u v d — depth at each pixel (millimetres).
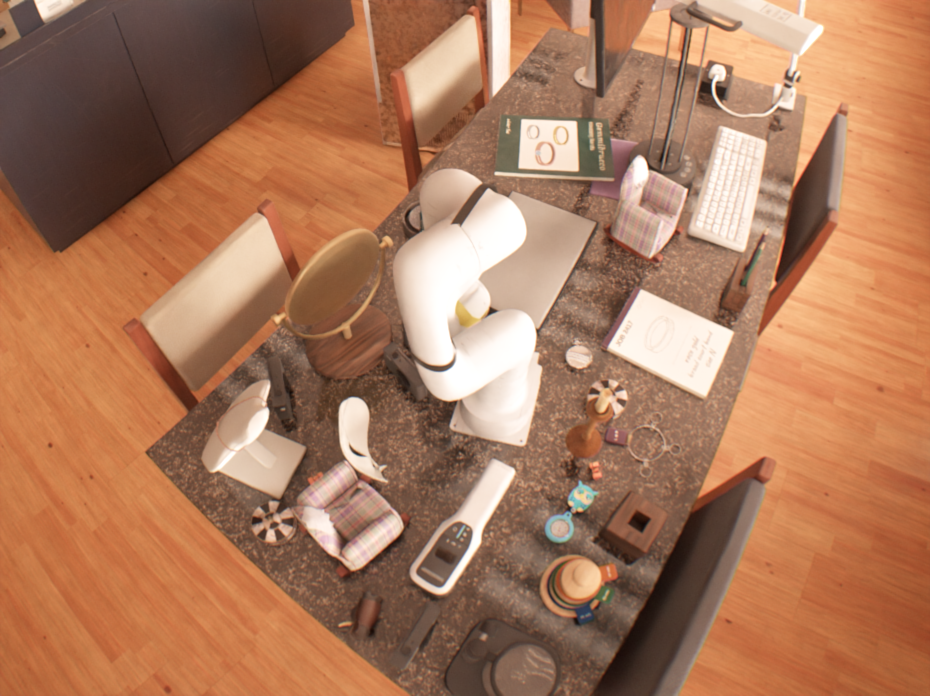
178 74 2542
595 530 650
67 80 2162
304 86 3080
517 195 1241
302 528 741
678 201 1014
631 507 628
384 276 1159
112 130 2362
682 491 653
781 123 1207
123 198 2481
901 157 1712
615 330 915
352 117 2791
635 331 902
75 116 2222
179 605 1157
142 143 2489
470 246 642
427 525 727
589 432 744
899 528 788
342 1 3226
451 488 769
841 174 945
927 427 945
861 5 2561
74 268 2285
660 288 967
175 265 2222
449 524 680
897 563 727
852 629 665
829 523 890
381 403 925
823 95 2130
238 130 2876
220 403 979
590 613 540
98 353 1915
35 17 2030
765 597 819
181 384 1158
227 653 1036
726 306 882
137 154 2483
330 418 919
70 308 2108
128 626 1111
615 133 1341
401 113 1643
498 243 649
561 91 1519
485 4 1986
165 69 2486
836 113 1079
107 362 1878
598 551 622
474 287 833
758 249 809
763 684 660
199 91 2651
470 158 1391
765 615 785
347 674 957
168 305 1099
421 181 1364
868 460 965
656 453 718
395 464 825
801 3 1061
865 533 824
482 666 521
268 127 2852
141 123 2461
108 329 2001
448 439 842
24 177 2114
